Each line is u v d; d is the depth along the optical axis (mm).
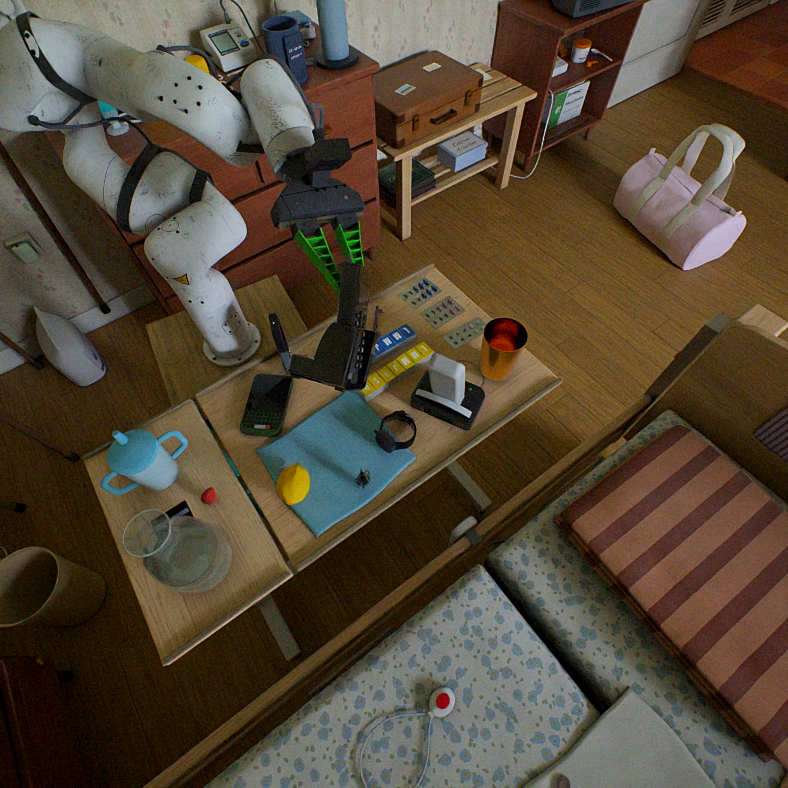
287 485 724
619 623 847
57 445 1565
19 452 1683
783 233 2146
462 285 2043
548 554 917
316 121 532
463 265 2108
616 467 941
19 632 1368
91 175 727
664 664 812
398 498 756
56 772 1000
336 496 766
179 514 761
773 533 849
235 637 1342
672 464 927
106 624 1373
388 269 2111
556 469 1068
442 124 1874
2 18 1181
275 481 782
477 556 1437
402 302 990
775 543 839
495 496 1535
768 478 1006
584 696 801
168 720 1242
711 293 1969
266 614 1281
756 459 1006
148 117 647
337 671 891
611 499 894
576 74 2190
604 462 1028
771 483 1007
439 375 702
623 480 915
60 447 1578
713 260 2071
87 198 1619
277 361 919
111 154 747
